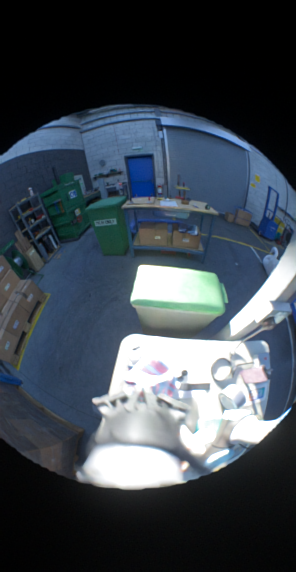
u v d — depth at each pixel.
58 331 1.365
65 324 1.415
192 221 2.786
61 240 2.796
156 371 0.306
